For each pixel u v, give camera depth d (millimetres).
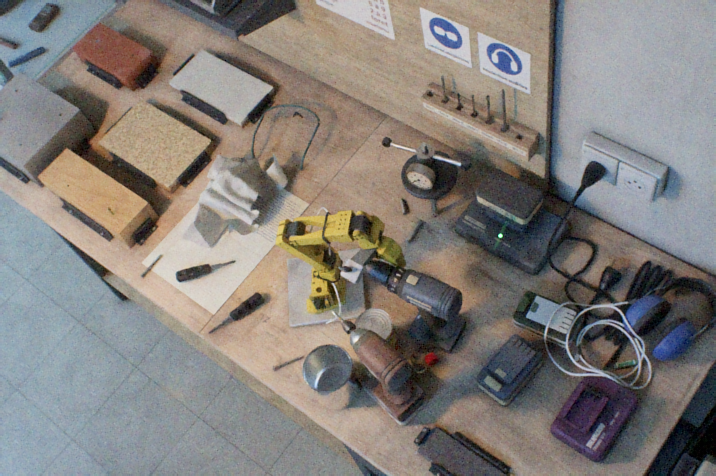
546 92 1541
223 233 1957
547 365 1662
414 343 1736
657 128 1457
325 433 2396
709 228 1585
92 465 2677
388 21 1695
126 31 2358
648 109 1434
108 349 2877
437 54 1675
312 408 1706
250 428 2643
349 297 1801
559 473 1556
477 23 1514
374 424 1666
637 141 1521
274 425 2634
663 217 1654
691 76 1309
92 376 2836
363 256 1589
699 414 2260
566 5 1365
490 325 1726
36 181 2101
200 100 2145
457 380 1680
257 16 1804
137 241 1981
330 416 1690
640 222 1720
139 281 1934
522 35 1458
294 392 1730
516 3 1403
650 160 1527
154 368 2809
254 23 1811
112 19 2393
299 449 2581
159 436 2685
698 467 1290
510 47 1503
